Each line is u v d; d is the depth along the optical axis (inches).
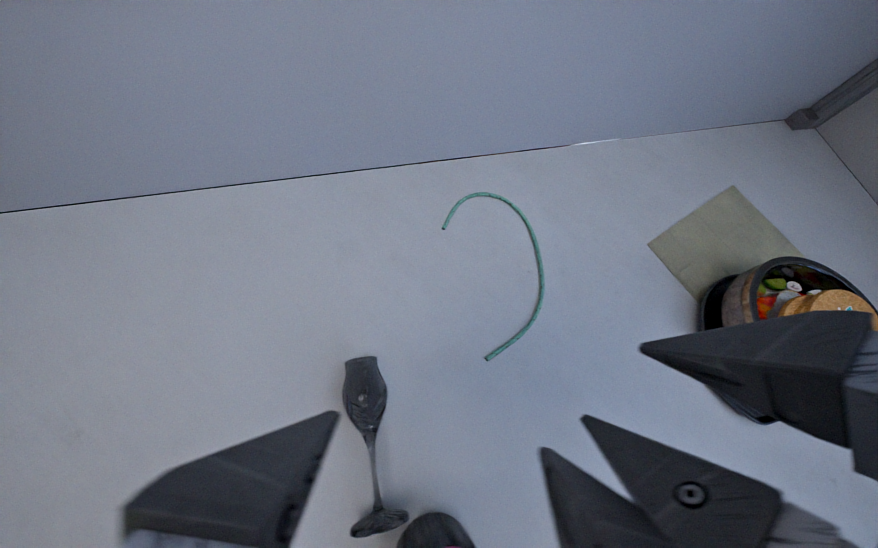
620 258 18.76
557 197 19.81
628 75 17.27
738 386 4.65
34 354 13.43
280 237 16.64
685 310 18.03
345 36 12.09
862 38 19.16
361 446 13.68
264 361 14.42
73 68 10.90
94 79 11.34
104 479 12.24
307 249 16.58
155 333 14.28
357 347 15.13
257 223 16.76
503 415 14.84
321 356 14.79
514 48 14.22
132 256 15.37
